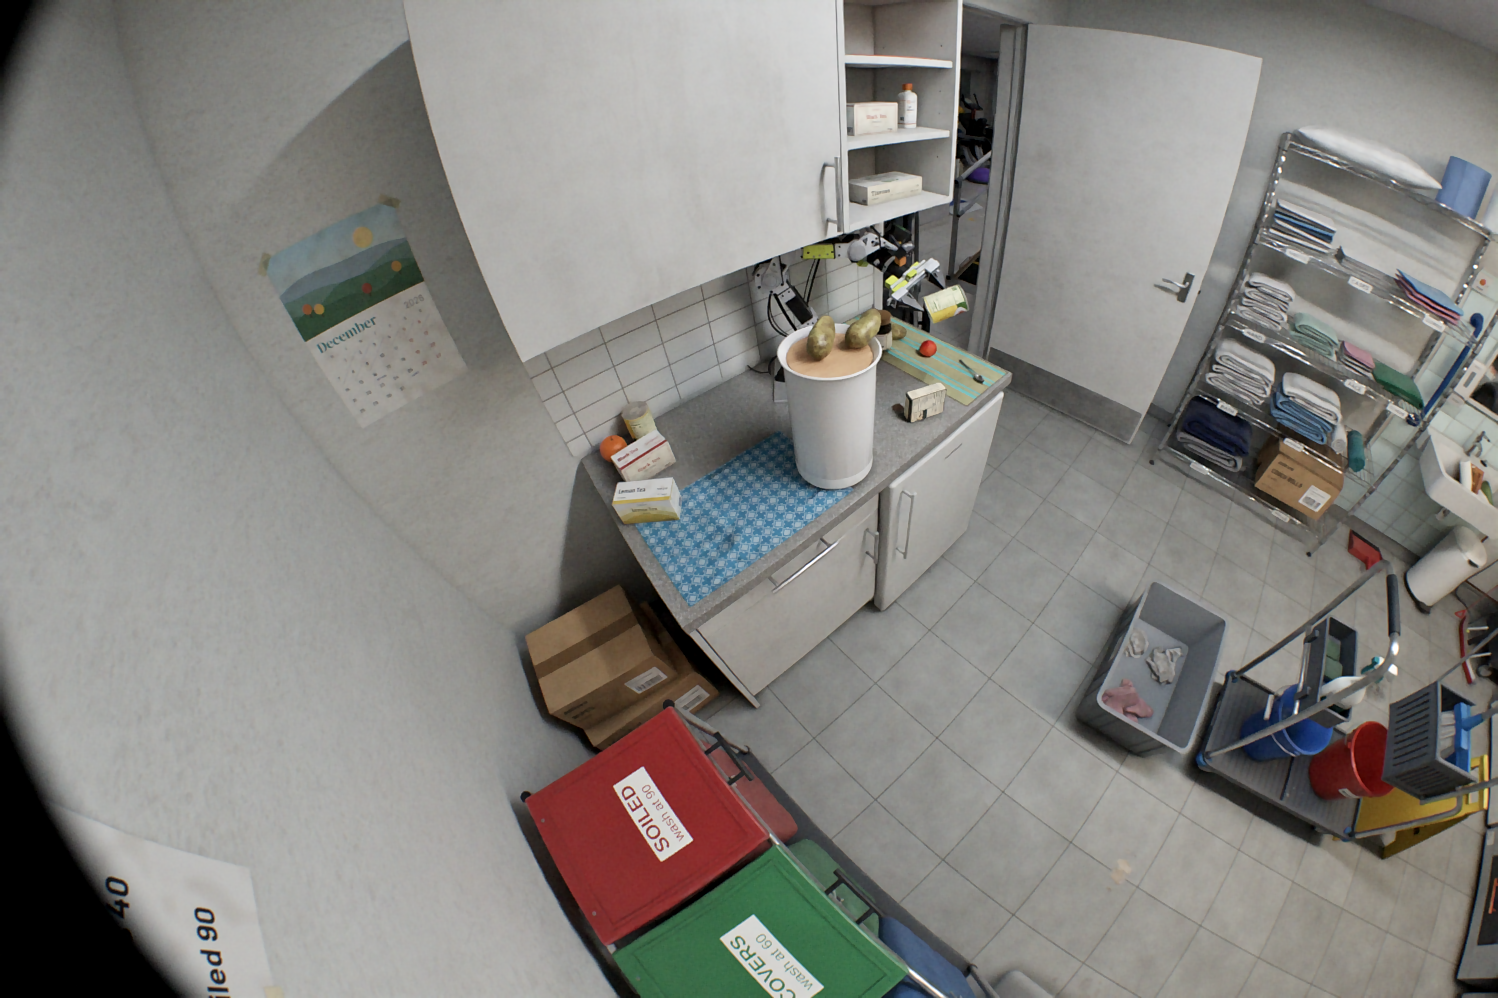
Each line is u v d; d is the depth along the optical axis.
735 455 1.139
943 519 1.575
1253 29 1.171
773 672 1.291
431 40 0.332
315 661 0.330
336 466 0.639
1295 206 1.342
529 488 1.055
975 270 3.952
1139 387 2.120
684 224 0.739
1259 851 0.702
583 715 0.983
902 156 1.274
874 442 1.166
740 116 0.706
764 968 0.336
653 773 0.583
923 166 1.239
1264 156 1.434
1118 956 0.582
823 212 0.947
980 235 5.014
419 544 0.851
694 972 0.319
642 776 0.575
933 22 0.961
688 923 0.383
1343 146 0.945
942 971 0.484
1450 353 1.017
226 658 0.181
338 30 0.345
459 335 0.780
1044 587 1.704
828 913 0.414
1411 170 0.775
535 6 0.399
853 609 1.497
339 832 0.183
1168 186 1.565
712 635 0.934
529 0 0.389
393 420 0.722
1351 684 0.537
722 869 0.464
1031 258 2.226
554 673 0.981
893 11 1.017
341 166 0.466
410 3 0.286
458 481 0.892
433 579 0.862
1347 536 1.609
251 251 0.384
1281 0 1.005
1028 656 1.477
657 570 0.871
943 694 1.393
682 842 0.492
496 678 0.864
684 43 0.571
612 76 0.528
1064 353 2.362
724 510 1.000
